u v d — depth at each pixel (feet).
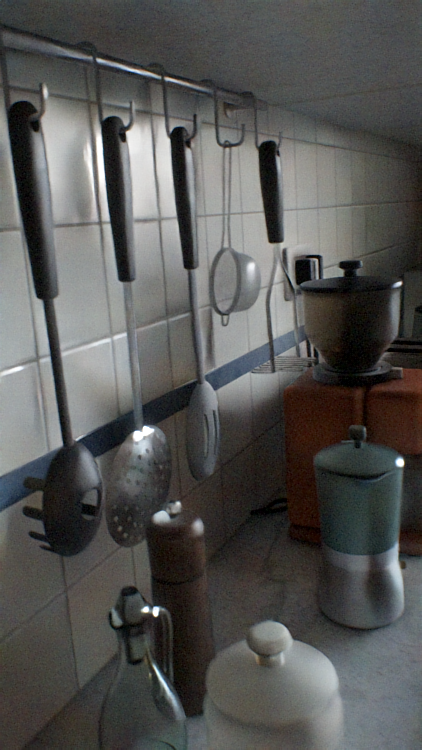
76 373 1.909
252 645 1.415
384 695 1.897
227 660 1.495
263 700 1.366
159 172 2.244
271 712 1.344
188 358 2.475
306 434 2.649
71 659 1.948
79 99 1.865
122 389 2.112
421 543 2.582
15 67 1.648
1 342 1.649
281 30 1.787
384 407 2.504
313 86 2.644
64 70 1.805
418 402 2.457
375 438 2.544
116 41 1.787
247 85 2.532
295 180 3.350
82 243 1.906
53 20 1.567
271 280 2.569
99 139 1.952
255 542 2.822
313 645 2.134
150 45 1.852
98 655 2.064
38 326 1.762
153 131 2.200
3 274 1.644
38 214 1.435
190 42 1.848
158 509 1.981
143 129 2.149
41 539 1.560
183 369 2.447
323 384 2.645
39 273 1.461
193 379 2.516
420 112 3.640
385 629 2.190
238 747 1.357
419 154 5.957
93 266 1.955
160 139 2.240
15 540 1.723
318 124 3.612
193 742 1.773
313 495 2.697
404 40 1.988
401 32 1.892
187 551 1.772
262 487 3.156
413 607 2.298
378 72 2.448
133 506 1.849
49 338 1.508
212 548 2.722
